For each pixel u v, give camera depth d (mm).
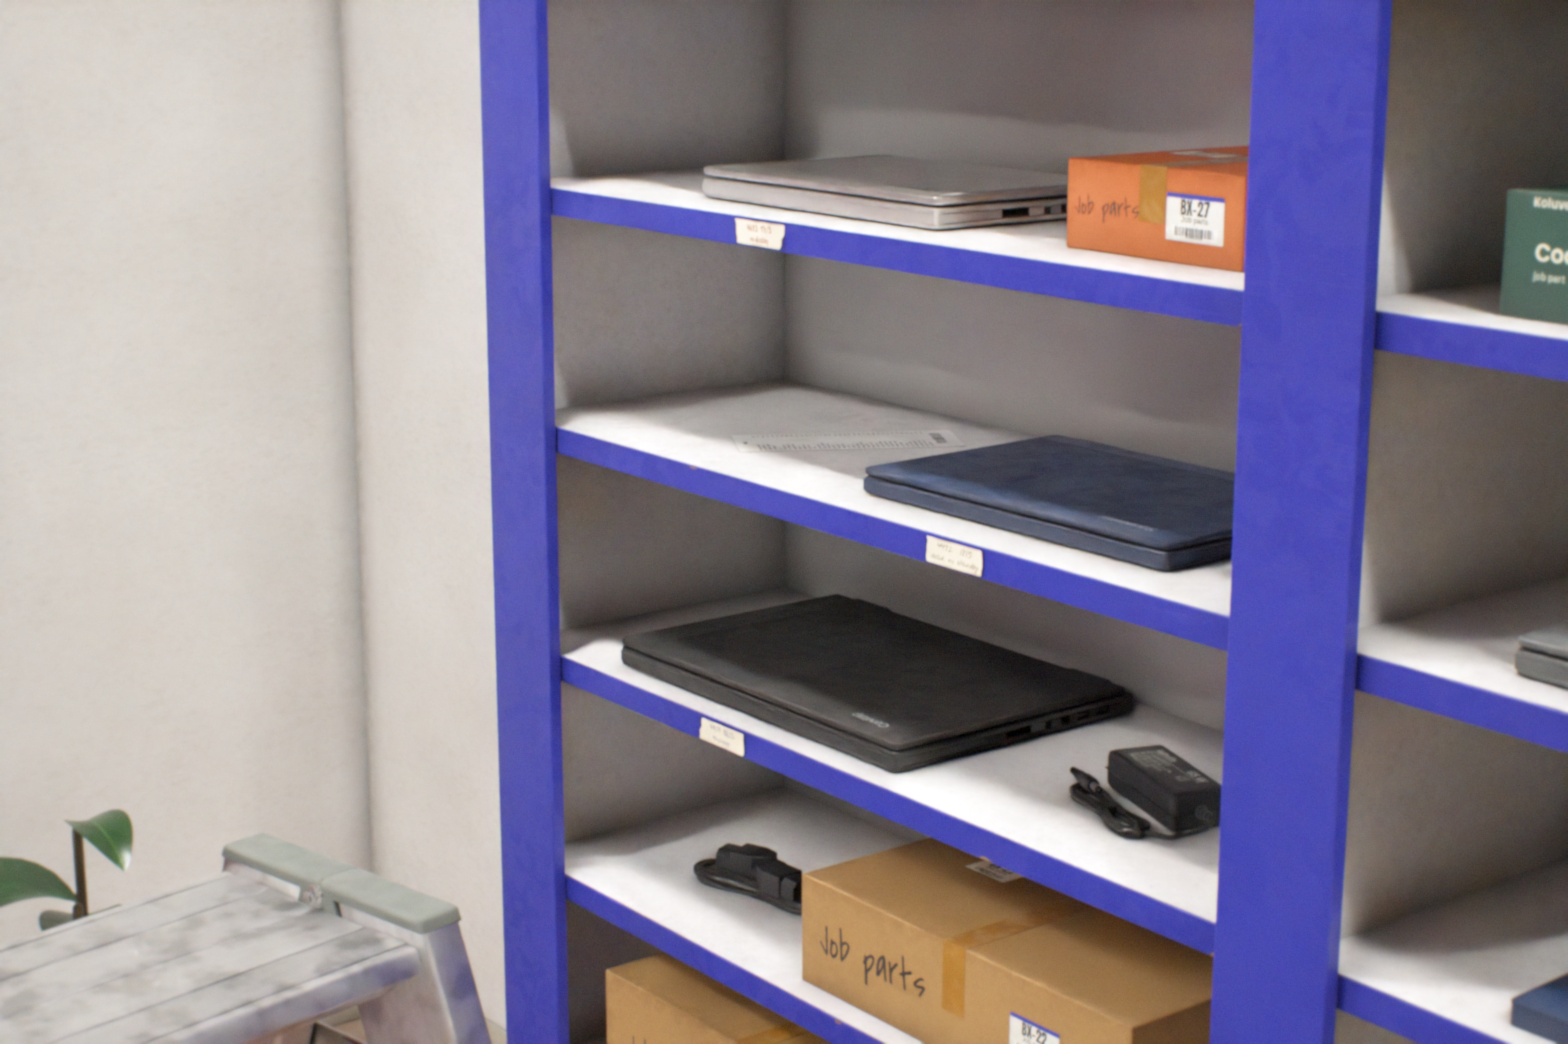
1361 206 1385
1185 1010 1716
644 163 2197
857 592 2296
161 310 2870
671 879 2191
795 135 2273
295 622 3052
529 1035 2267
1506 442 1560
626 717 2298
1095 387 2013
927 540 1744
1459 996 1467
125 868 1983
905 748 1854
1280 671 1483
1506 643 1472
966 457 1888
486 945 2975
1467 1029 1425
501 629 2202
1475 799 1610
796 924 2093
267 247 2937
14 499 2803
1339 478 1426
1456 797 1597
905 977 1874
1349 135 1385
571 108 2140
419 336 2893
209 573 2969
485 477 2819
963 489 1780
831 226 1796
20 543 2817
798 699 1950
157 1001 1445
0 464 2786
